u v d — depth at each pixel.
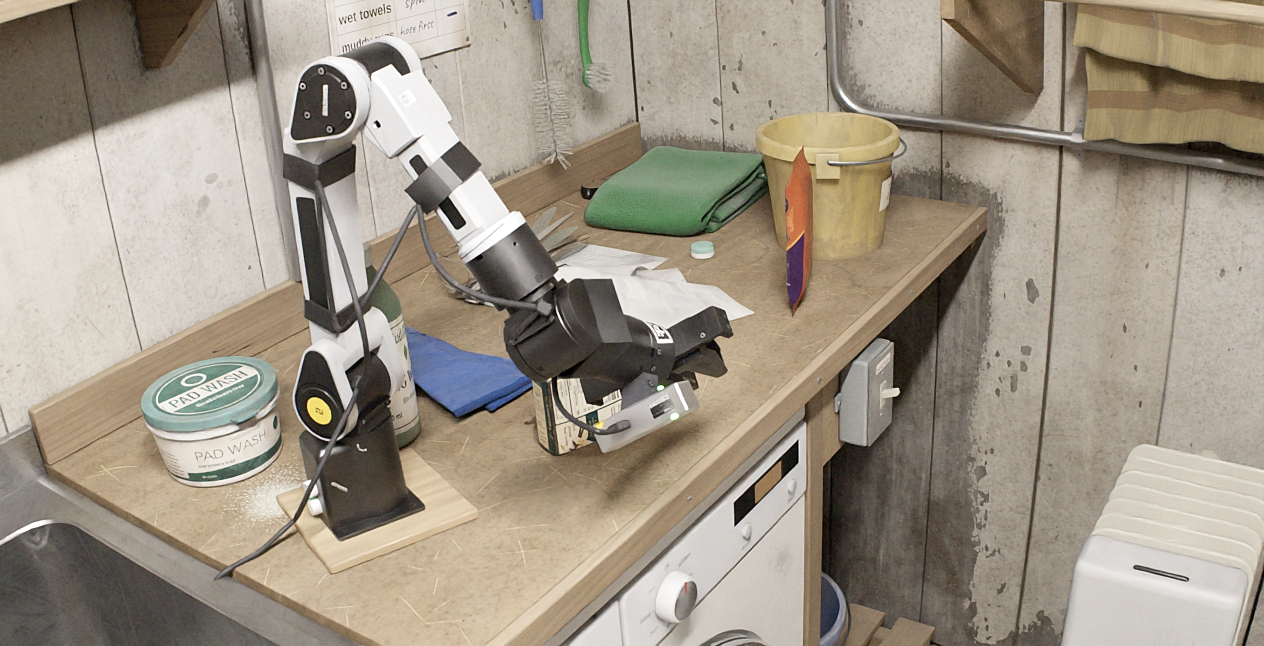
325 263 0.953
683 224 1.702
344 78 0.860
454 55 1.685
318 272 0.975
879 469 2.091
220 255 1.406
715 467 1.154
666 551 1.153
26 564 1.120
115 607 1.136
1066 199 1.697
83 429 1.252
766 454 1.305
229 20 1.344
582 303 0.909
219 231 1.398
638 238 1.733
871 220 1.586
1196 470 1.565
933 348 1.934
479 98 1.749
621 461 1.161
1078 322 1.761
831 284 1.525
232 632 0.983
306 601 0.979
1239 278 1.576
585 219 1.784
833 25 1.779
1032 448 1.892
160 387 1.193
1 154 1.124
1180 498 1.511
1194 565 1.352
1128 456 1.666
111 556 1.091
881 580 2.185
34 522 1.125
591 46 1.951
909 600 2.165
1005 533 1.985
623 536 1.042
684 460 1.154
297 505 1.105
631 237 1.739
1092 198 1.671
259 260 1.467
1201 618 1.313
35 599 1.133
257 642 0.960
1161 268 1.646
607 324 0.917
